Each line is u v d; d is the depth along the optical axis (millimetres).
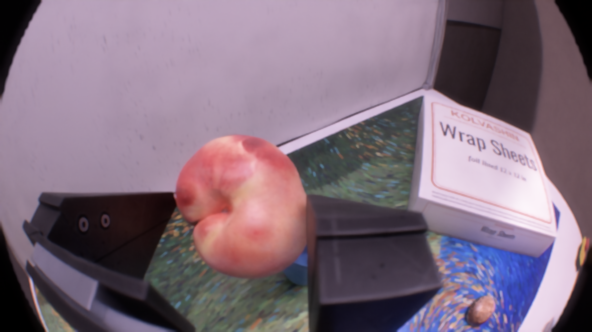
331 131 520
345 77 481
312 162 452
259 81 384
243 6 289
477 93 1553
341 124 537
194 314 258
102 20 184
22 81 109
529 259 251
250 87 380
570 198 1011
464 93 1334
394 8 429
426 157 350
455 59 993
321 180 420
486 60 1334
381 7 412
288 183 141
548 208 243
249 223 122
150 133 325
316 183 416
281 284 293
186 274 300
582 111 621
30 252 209
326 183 415
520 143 370
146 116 307
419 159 378
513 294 219
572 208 968
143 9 214
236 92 371
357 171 431
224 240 124
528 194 274
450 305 244
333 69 449
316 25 370
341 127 529
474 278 263
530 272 232
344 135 505
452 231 310
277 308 269
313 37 383
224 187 127
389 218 51
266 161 135
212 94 354
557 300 128
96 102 245
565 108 915
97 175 299
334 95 493
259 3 300
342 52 435
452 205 282
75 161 260
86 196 66
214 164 130
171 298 271
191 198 127
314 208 68
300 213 138
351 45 437
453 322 224
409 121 538
